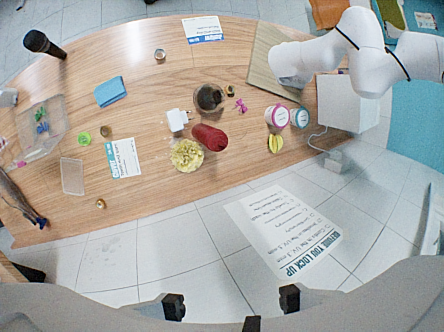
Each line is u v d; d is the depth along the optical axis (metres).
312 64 0.359
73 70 0.273
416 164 0.434
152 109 0.422
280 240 0.332
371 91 0.237
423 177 0.339
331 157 0.564
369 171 0.499
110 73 0.331
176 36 0.362
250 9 1.101
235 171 0.615
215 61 0.437
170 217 0.462
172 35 0.356
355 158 0.620
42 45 0.121
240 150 0.590
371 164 0.542
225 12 1.048
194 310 0.210
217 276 0.275
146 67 0.368
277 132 0.630
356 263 0.219
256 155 0.628
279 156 0.681
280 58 0.440
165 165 0.499
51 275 0.215
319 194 0.452
